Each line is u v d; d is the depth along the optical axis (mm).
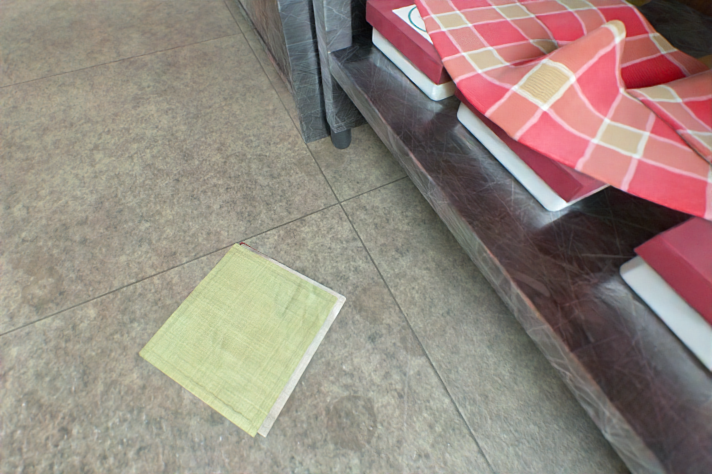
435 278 433
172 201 498
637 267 225
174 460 324
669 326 219
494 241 257
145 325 396
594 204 277
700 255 192
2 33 756
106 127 586
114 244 456
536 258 249
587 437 338
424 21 345
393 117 336
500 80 277
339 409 349
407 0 376
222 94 641
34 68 682
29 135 573
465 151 310
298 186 516
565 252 252
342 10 369
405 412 348
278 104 626
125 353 378
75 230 468
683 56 327
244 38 754
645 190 220
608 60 255
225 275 429
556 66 251
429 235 469
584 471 322
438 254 452
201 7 833
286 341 382
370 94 356
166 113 608
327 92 466
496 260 248
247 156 550
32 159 542
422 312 408
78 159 543
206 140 570
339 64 388
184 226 473
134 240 460
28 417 343
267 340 383
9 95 633
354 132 585
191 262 442
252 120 600
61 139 568
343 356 379
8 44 731
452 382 365
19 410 346
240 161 544
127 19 797
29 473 317
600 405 203
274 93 644
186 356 372
